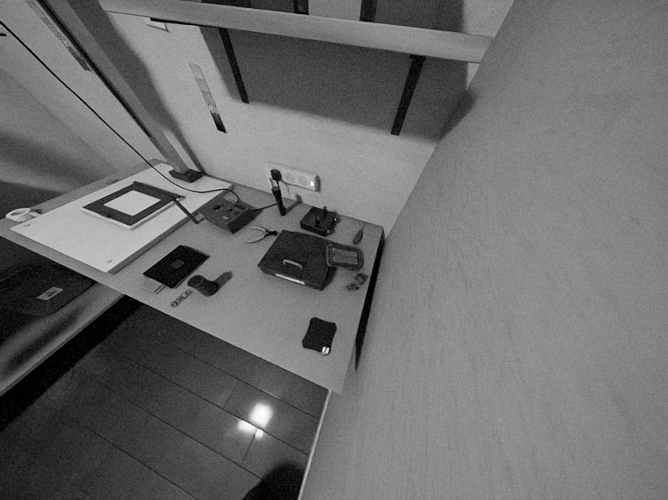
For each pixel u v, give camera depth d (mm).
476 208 168
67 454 743
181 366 963
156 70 506
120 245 512
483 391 101
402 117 390
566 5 139
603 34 101
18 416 799
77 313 898
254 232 617
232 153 664
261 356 386
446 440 115
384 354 287
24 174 856
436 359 152
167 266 493
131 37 458
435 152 399
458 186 223
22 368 748
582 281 74
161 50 458
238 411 870
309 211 656
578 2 128
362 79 365
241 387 928
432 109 365
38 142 864
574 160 94
